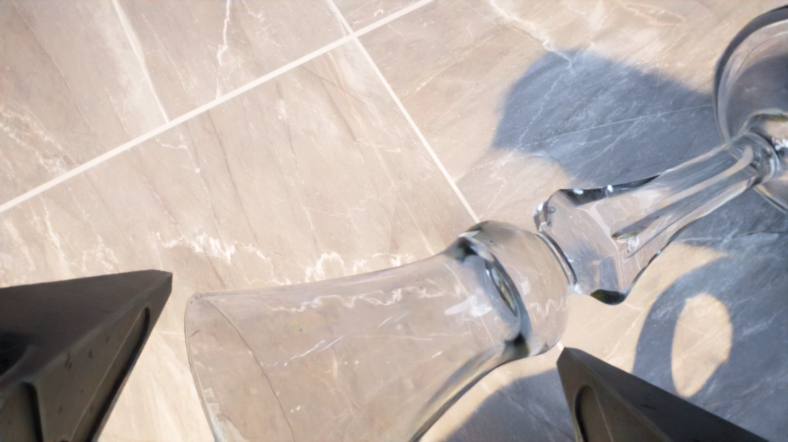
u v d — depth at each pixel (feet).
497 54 0.913
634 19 0.942
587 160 0.858
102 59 0.892
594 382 0.337
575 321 0.781
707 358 0.769
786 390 0.758
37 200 0.816
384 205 0.827
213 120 0.863
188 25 0.916
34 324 0.229
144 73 0.886
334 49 0.908
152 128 0.856
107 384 0.274
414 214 0.824
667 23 0.941
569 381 0.367
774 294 0.800
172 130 0.856
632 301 0.792
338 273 0.794
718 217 0.834
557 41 0.924
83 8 0.922
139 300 0.290
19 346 0.211
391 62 0.903
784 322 0.787
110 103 0.868
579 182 0.846
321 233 0.811
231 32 0.913
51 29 0.908
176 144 0.849
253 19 0.922
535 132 0.870
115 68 0.888
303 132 0.860
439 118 0.874
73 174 0.830
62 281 0.287
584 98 0.891
